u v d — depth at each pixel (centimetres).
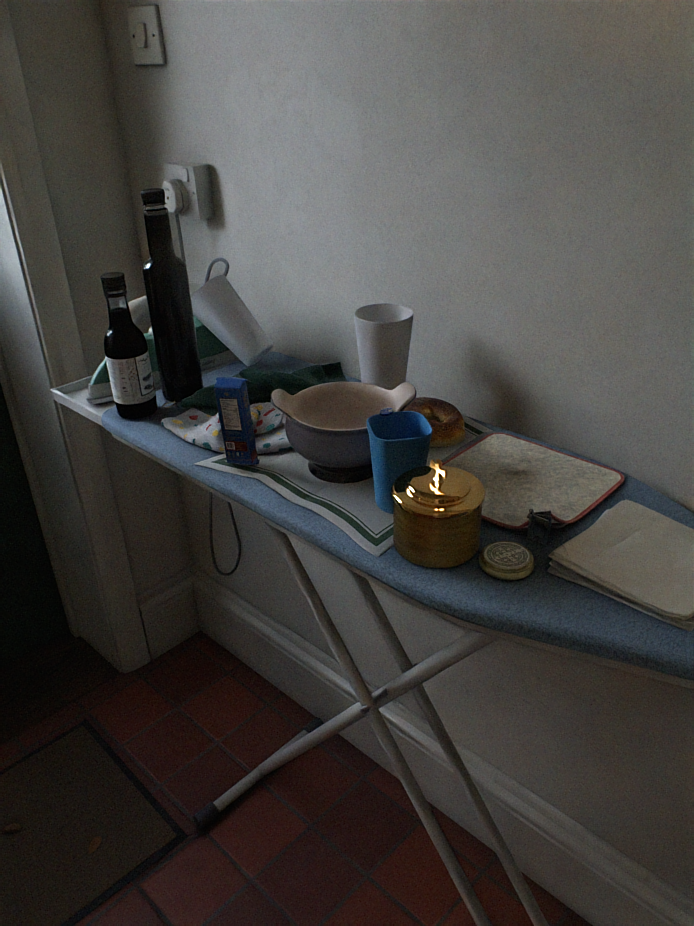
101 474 163.2
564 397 97.4
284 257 125.1
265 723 172.3
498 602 70.3
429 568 75.2
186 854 145.1
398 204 104.5
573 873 129.2
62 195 140.3
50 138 135.6
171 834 148.3
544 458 92.6
